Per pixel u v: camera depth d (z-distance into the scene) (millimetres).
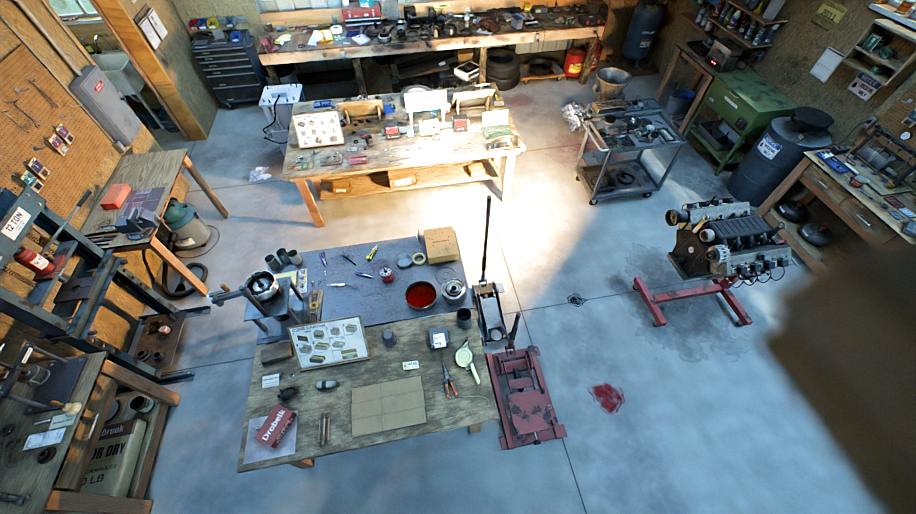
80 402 2252
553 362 3312
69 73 3182
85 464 2260
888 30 3369
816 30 3954
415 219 4346
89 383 2321
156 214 2942
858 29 3601
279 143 4678
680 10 5723
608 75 4515
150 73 4478
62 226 2415
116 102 3527
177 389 3159
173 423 2997
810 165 3677
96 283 2633
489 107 4236
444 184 4406
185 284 3795
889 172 3450
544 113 5674
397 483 2752
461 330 2568
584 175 4515
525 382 3026
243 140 5245
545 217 4372
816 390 214
